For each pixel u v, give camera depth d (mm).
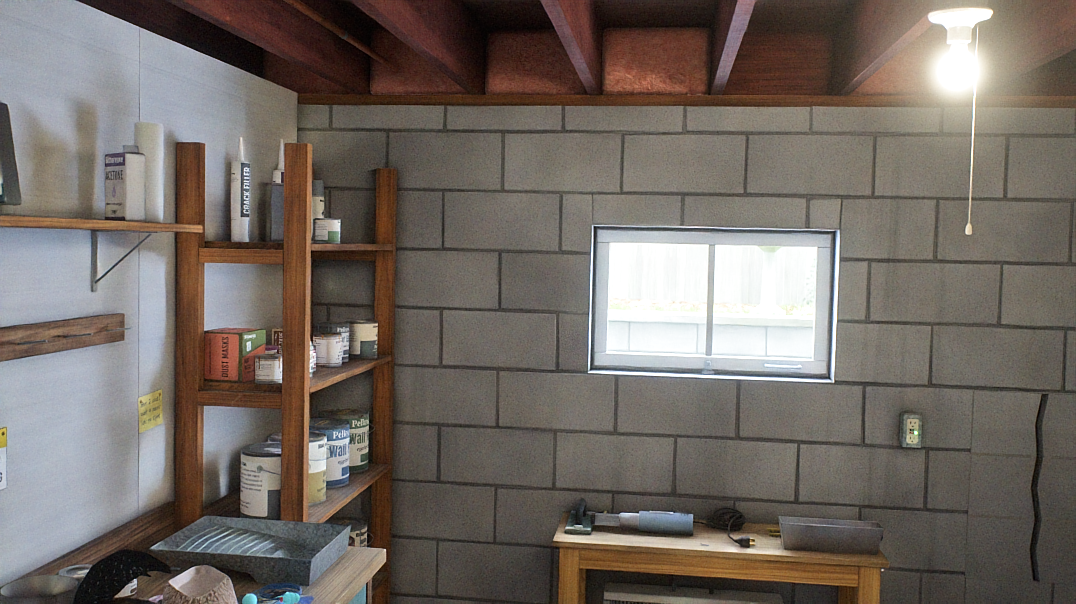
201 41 3162
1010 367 3251
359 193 3521
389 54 3522
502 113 3438
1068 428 3234
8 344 1985
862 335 3309
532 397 3471
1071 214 3207
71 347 2196
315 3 3000
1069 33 2428
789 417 3354
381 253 3470
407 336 3522
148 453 2579
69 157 2202
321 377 2874
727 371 3493
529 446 3482
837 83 3300
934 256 3271
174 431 2713
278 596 2165
